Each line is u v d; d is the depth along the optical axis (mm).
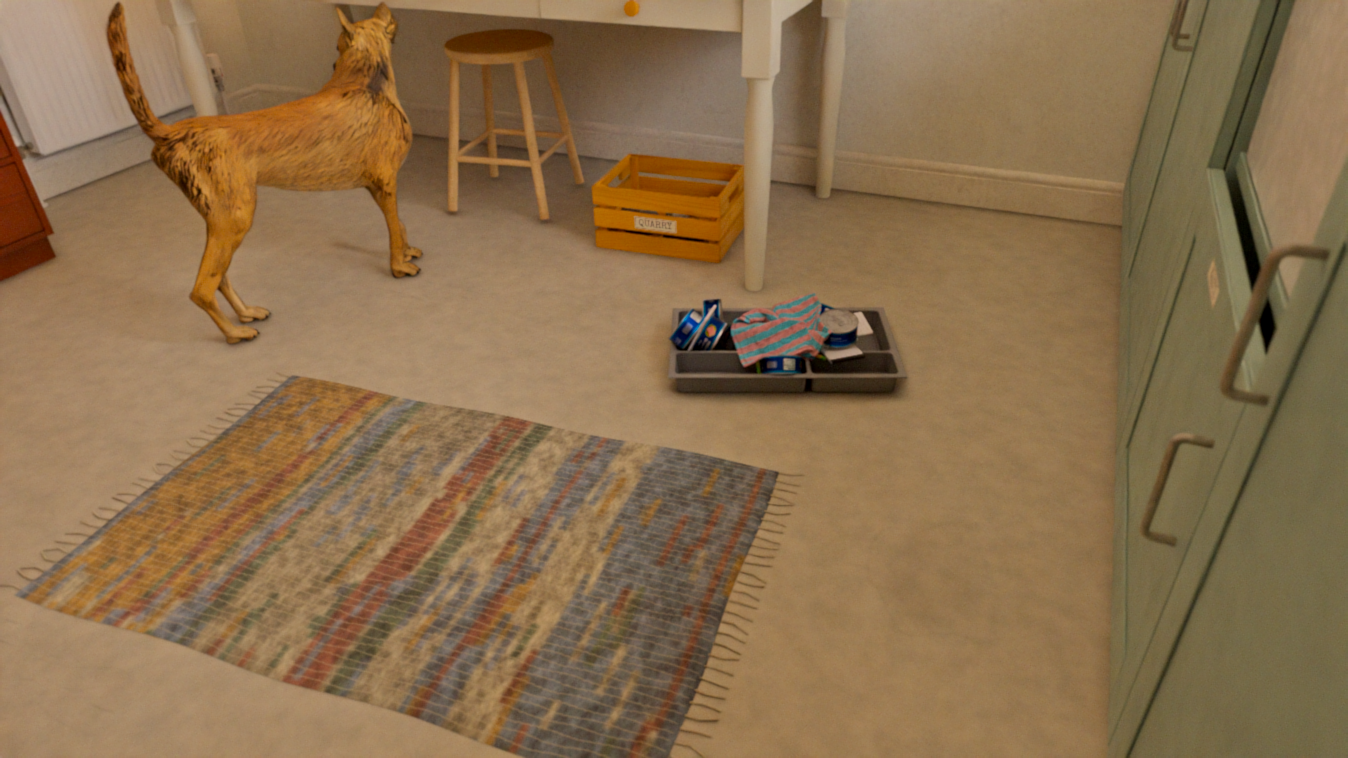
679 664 1302
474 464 1699
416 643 1343
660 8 1982
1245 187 1141
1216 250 1057
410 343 2087
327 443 1762
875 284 2289
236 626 1378
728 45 2747
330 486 1653
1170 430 1120
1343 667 494
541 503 1601
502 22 3008
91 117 2903
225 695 1276
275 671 1308
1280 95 1058
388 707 1253
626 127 3021
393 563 1484
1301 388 664
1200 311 1094
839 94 2604
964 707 1236
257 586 1446
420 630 1362
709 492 1618
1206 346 1018
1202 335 1053
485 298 2267
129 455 1750
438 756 1189
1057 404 1833
